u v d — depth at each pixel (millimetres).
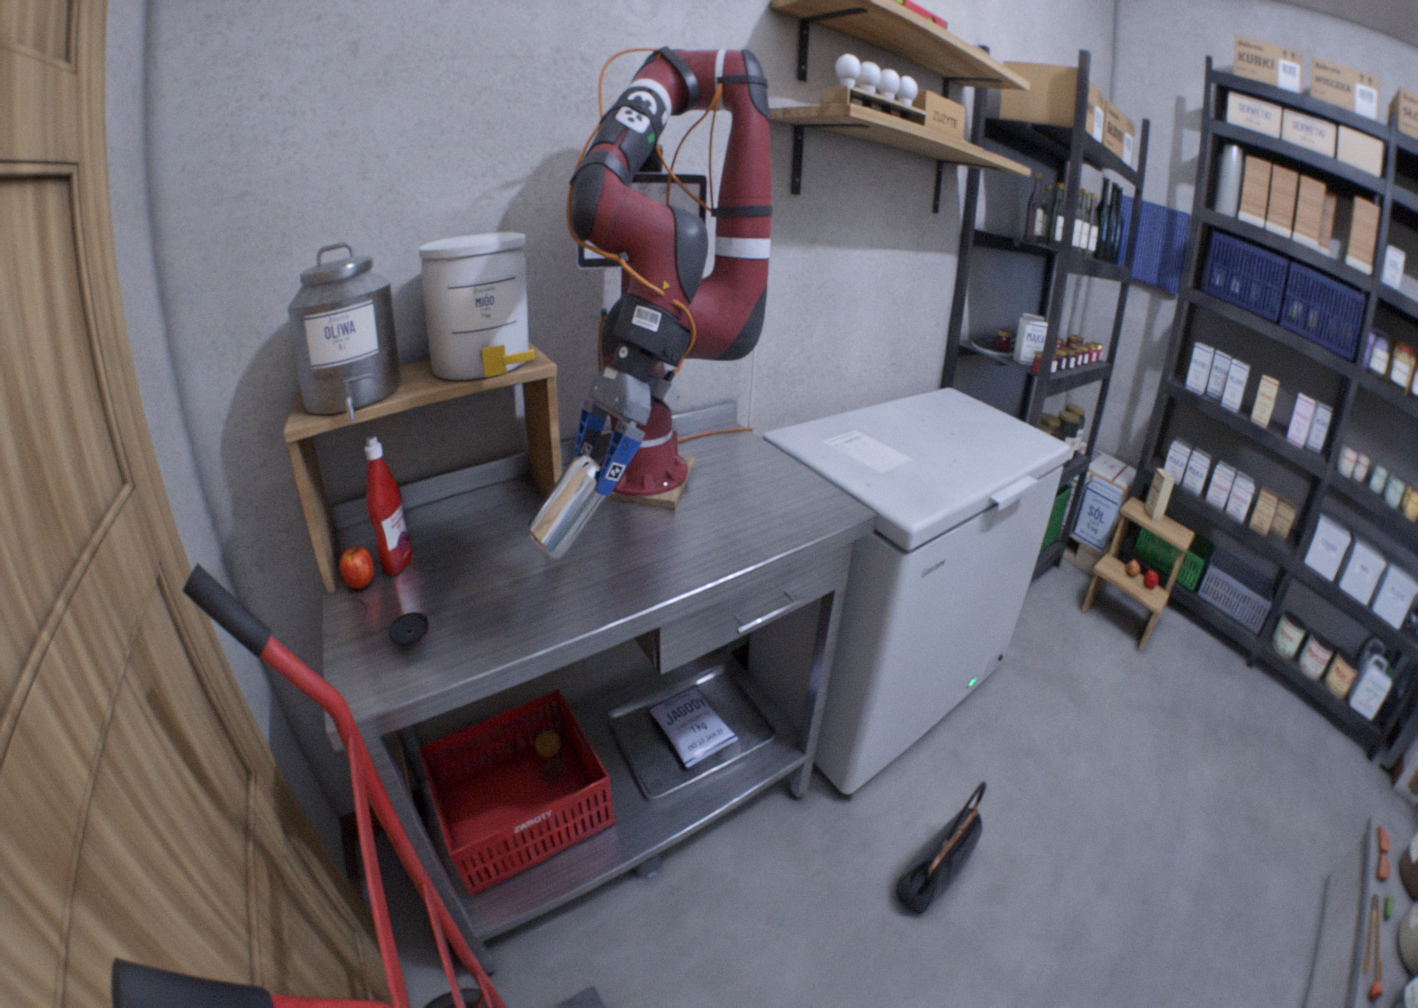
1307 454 1584
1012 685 1978
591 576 968
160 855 355
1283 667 1775
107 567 382
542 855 1167
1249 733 1626
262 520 928
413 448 1093
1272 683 1836
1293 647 1752
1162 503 2114
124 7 354
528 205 1048
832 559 1189
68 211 305
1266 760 1495
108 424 427
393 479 901
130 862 295
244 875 545
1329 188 1383
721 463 1353
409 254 945
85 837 238
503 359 868
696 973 1160
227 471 850
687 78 847
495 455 1215
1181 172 2084
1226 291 1813
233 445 844
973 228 1855
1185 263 1936
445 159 913
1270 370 1927
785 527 1130
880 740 1525
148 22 442
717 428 1527
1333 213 1295
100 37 281
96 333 388
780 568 1061
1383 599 1302
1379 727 1305
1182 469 2208
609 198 674
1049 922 1203
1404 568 1251
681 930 1252
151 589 490
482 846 1042
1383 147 1033
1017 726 1809
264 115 670
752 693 1677
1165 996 934
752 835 1494
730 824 1522
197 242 674
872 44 1339
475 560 984
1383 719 1428
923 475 1384
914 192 1669
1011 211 2037
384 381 825
